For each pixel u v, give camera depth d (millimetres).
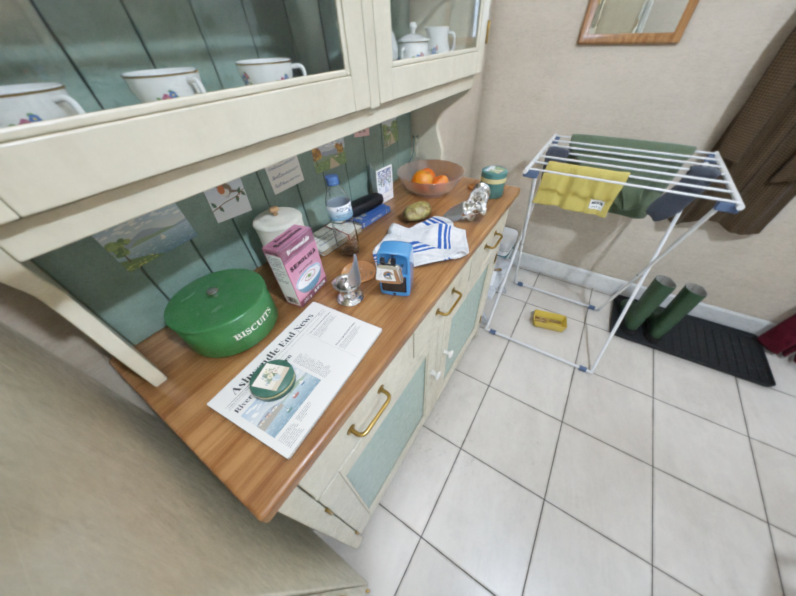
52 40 358
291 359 518
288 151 444
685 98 1207
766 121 1070
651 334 1566
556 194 1105
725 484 1097
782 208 1213
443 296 753
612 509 1053
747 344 1552
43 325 464
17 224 249
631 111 1319
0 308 420
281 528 642
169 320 494
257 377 467
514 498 1087
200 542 285
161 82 340
